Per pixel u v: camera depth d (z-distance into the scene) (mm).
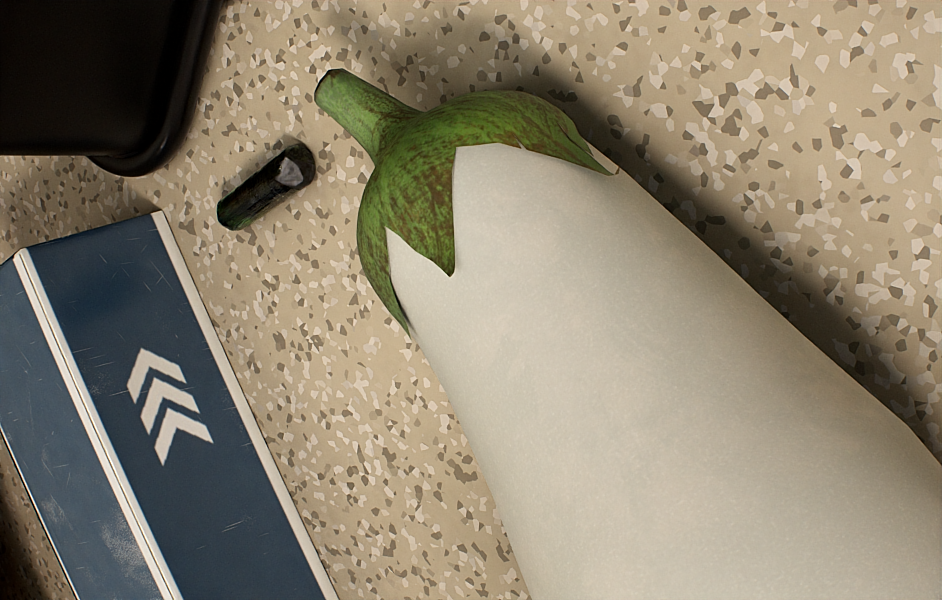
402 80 281
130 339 321
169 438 320
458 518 306
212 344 339
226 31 311
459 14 267
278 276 322
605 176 225
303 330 321
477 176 221
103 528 315
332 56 292
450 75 273
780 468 185
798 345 208
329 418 324
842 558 176
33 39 284
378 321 305
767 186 235
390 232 228
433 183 222
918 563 178
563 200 218
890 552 177
